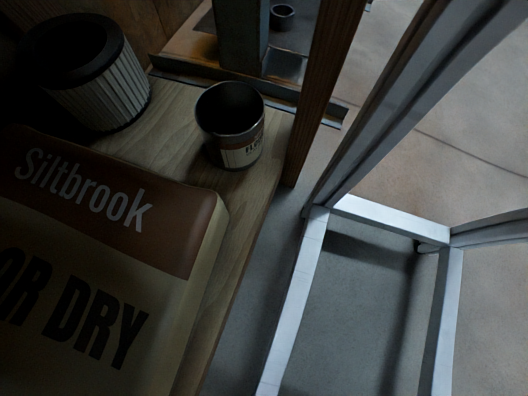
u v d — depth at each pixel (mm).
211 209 291
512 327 517
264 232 569
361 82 724
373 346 498
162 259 264
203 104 363
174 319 253
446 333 383
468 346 500
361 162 279
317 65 247
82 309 240
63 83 312
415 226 443
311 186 608
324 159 633
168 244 269
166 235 272
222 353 484
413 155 652
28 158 293
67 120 462
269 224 576
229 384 463
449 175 640
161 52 733
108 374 222
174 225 276
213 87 353
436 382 358
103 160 299
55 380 218
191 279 272
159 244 269
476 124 707
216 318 364
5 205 272
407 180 627
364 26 821
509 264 566
